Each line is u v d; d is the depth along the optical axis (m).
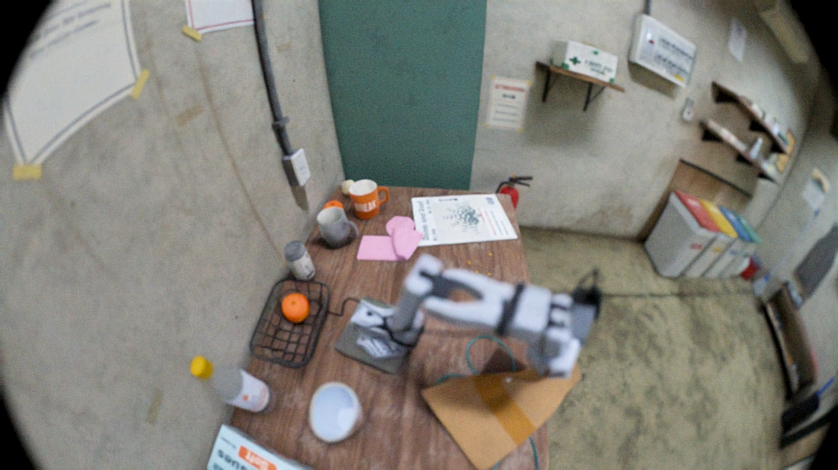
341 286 0.585
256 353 0.455
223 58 0.282
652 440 0.698
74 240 0.097
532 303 0.243
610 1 0.616
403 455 0.340
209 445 0.279
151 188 0.218
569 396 0.972
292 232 0.644
